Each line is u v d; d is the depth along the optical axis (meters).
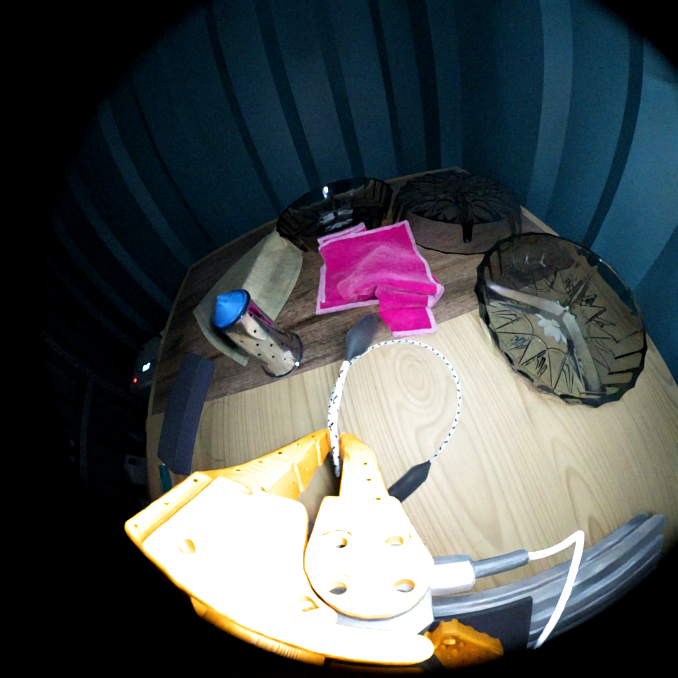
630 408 0.118
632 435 0.103
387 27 0.260
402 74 0.397
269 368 0.185
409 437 0.152
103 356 0.501
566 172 0.279
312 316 0.234
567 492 0.097
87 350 0.363
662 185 0.104
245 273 0.304
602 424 0.121
